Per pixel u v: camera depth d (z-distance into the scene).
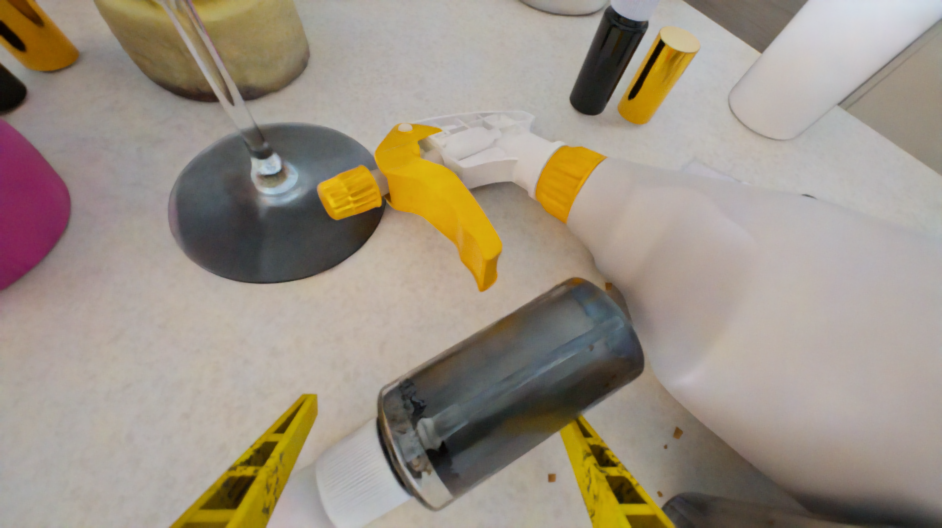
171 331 0.121
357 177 0.131
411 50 0.207
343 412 0.118
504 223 0.162
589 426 0.104
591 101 0.195
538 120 0.197
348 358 0.125
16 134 0.119
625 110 0.204
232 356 0.120
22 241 0.115
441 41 0.216
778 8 0.535
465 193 0.128
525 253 0.157
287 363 0.122
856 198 0.209
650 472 0.124
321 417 0.116
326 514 0.086
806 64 0.186
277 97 0.175
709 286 0.096
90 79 0.163
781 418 0.084
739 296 0.088
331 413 0.117
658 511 0.079
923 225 0.208
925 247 0.081
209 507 0.071
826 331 0.077
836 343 0.076
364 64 0.196
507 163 0.152
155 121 0.158
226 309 0.127
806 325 0.079
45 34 0.153
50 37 0.154
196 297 0.127
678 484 0.124
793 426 0.083
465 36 0.222
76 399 0.108
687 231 0.104
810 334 0.079
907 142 0.405
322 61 0.192
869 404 0.074
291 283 0.134
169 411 0.110
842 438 0.077
